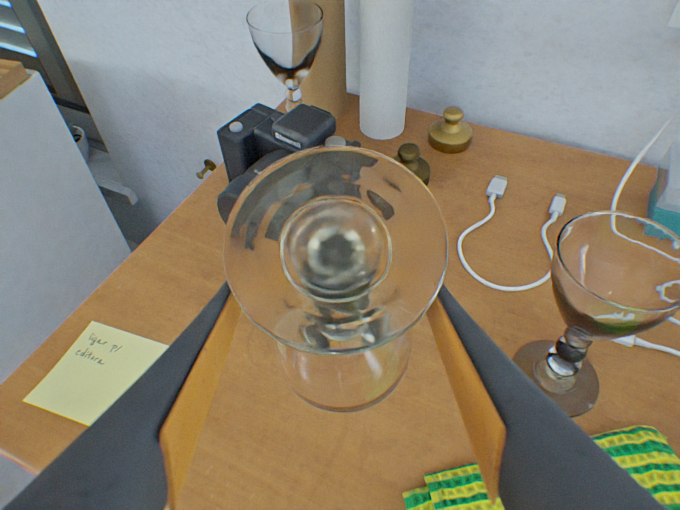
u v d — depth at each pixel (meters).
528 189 0.525
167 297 0.445
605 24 0.501
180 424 0.096
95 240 0.866
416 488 0.330
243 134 0.477
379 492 0.338
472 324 0.126
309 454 0.355
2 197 0.675
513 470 0.085
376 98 0.547
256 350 0.409
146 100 0.892
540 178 0.536
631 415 0.369
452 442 0.358
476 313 0.428
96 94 0.944
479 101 0.615
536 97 0.581
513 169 0.546
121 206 1.208
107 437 0.085
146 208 1.161
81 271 0.846
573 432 0.086
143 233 1.256
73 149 0.781
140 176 1.076
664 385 0.383
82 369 0.401
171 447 0.091
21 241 0.717
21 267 0.725
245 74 0.749
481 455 0.100
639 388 0.382
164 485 0.090
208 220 0.506
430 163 0.556
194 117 0.867
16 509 0.070
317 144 0.456
